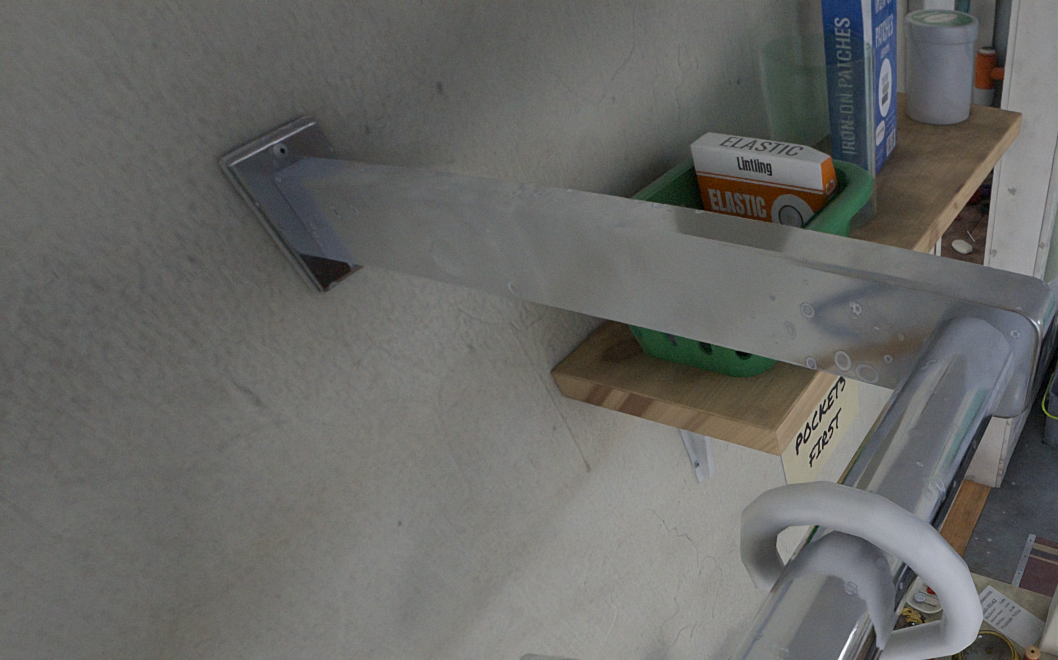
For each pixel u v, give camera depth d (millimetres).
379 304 246
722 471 558
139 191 162
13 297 144
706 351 335
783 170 334
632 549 470
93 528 179
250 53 174
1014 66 1408
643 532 477
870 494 109
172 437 193
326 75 197
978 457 2503
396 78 219
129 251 165
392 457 274
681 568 545
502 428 326
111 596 188
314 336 226
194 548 209
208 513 210
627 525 455
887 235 432
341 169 190
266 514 230
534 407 342
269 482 228
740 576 659
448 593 327
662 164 368
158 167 164
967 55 509
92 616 185
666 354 345
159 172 165
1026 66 1400
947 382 139
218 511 214
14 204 139
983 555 2420
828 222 322
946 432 133
